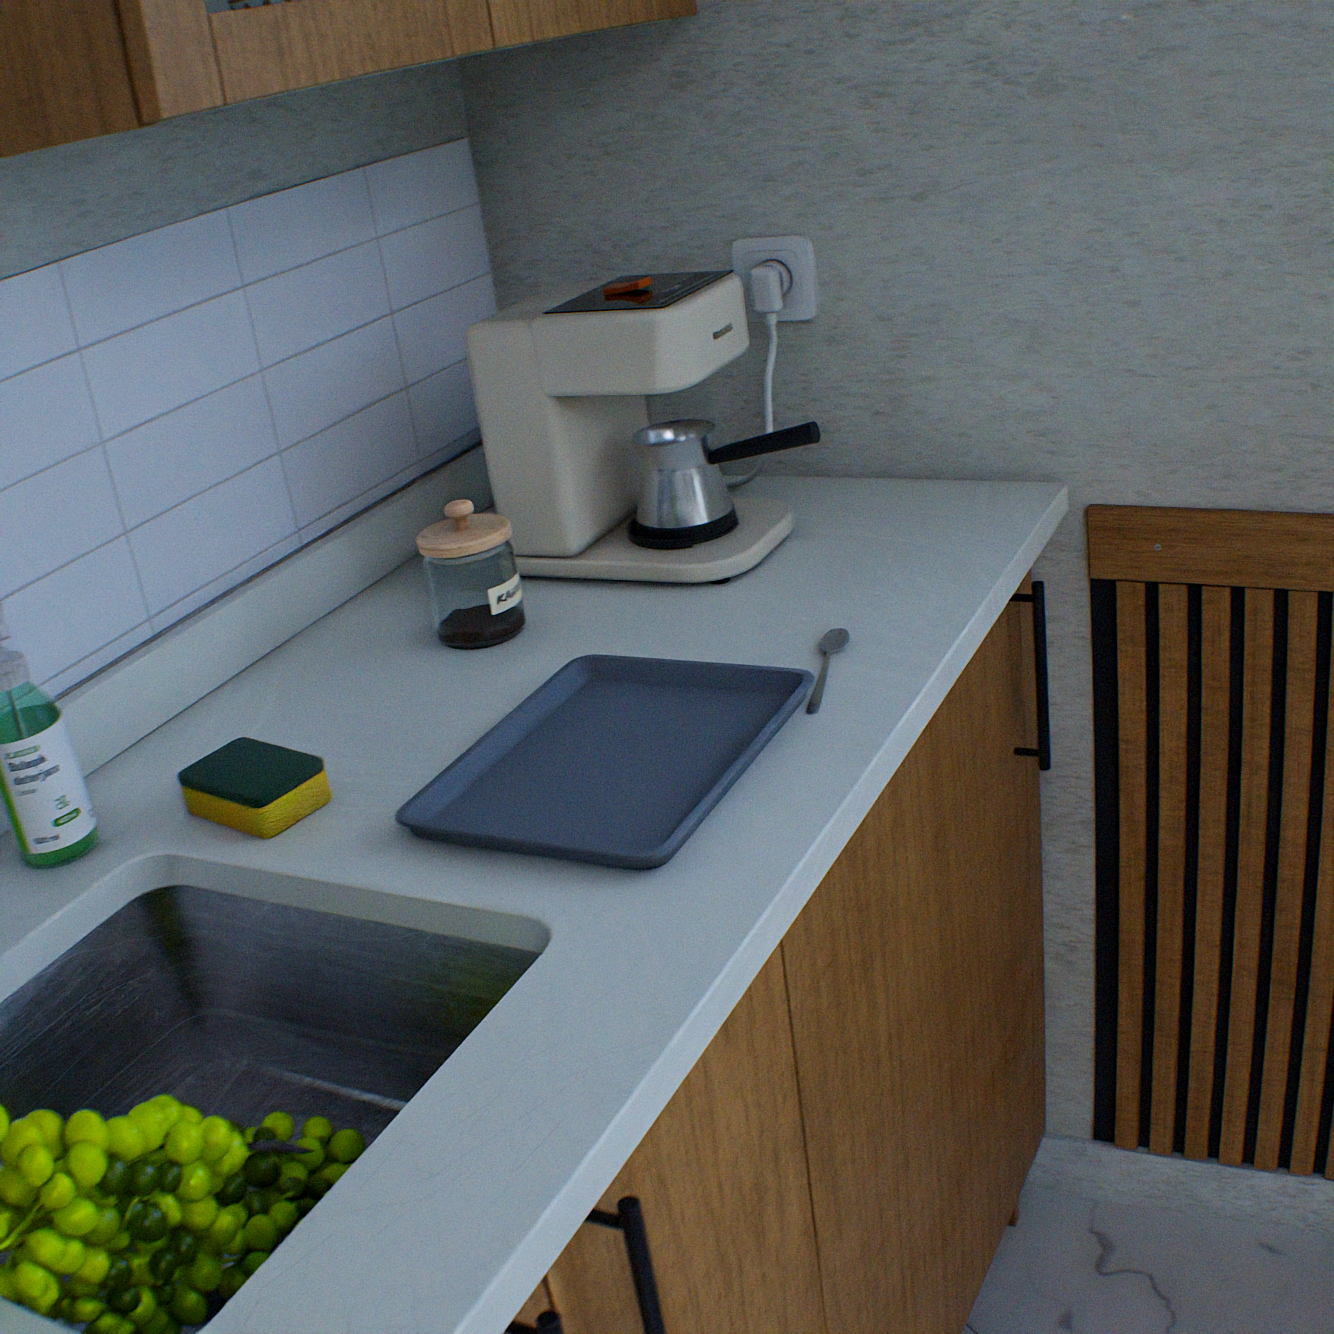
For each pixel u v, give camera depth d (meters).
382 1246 0.671
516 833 0.961
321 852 1.011
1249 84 1.242
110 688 1.185
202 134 1.259
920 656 1.154
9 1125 0.658
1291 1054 1.628
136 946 1.056
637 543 1.396
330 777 1.110
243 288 1.314
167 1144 0.755
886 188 1.433
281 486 1.382
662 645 1.241
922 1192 1.355
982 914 1.450
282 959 1.045
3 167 1.078
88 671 1.194
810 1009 1.062
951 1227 1.460
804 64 1.413
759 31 1.418
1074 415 1.447
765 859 0.927
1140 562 1.467
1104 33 1.279
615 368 1.282
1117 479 1.455
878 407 1.535
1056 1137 1.820
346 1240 0.677
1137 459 1.437
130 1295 0.735
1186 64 1.259
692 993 0.816
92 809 1.061
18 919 0.982
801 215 1.482
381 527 1.478
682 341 1.265
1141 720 1.537
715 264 1.546
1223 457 1.398
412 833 1.018
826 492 1.530
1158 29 1.257
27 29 0.843
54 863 1.047
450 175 1.567
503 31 1.119
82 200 1.151
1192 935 1.624
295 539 1.405
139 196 1.204
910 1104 1.295
